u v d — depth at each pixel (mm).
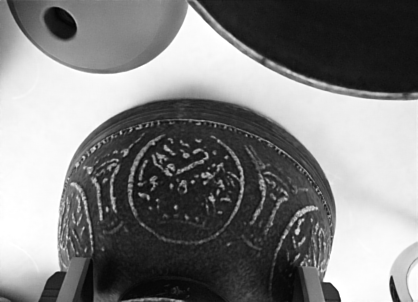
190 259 234
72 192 264
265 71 257
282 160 258
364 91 164
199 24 249
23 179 300
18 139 288
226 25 160
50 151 289
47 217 310
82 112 276
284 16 175
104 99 272
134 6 202
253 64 256
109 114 276
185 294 227
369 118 263
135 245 236
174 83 264
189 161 243
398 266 269
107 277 243
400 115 261
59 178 297
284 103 264
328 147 273
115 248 239
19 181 300
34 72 269
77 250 251
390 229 292
